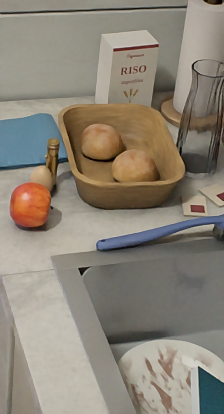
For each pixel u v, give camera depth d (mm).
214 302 1614
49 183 1611
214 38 1772
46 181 1607
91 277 1500
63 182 1676
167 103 1912
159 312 1589
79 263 1494
